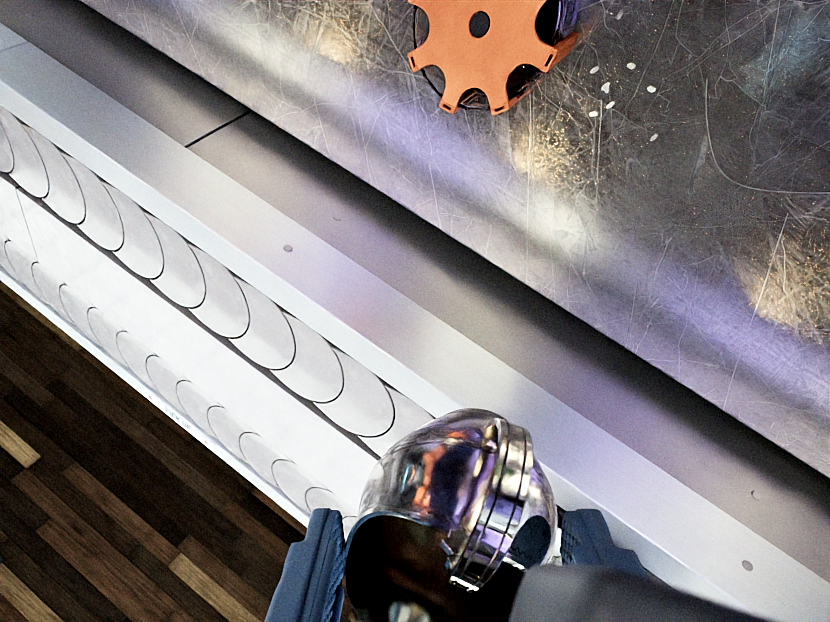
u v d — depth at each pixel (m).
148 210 0.525
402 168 0.508
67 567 2.650
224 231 0.487
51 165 0.589
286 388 0.588
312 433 0.608
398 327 0.465
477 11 0.360
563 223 0.451
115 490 2.879
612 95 0.375
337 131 0.525
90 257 0.664
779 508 0.452
